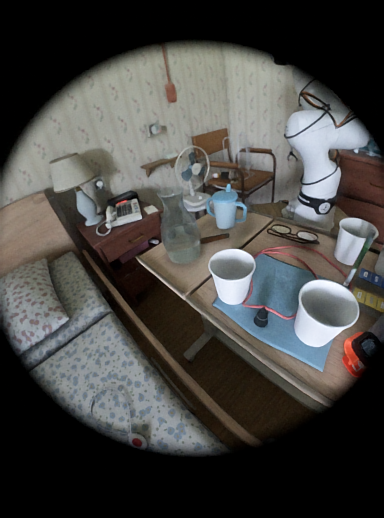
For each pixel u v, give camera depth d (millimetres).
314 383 234
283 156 1556
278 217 568
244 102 1518
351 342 239
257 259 449
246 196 1423
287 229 531
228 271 394
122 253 1024
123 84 995
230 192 534
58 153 924
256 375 866
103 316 687
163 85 1165
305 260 426
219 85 1480
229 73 1440
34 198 835
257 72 1282
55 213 938
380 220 912
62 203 1042
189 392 850
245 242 514
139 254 1244
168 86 1167
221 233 563
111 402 421
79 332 634
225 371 907
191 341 1061
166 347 1052
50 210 914
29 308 589
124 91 1019
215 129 1657
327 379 233
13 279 690
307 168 513
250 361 841
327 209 543
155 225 1111
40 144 840
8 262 836
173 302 1298
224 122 1699
